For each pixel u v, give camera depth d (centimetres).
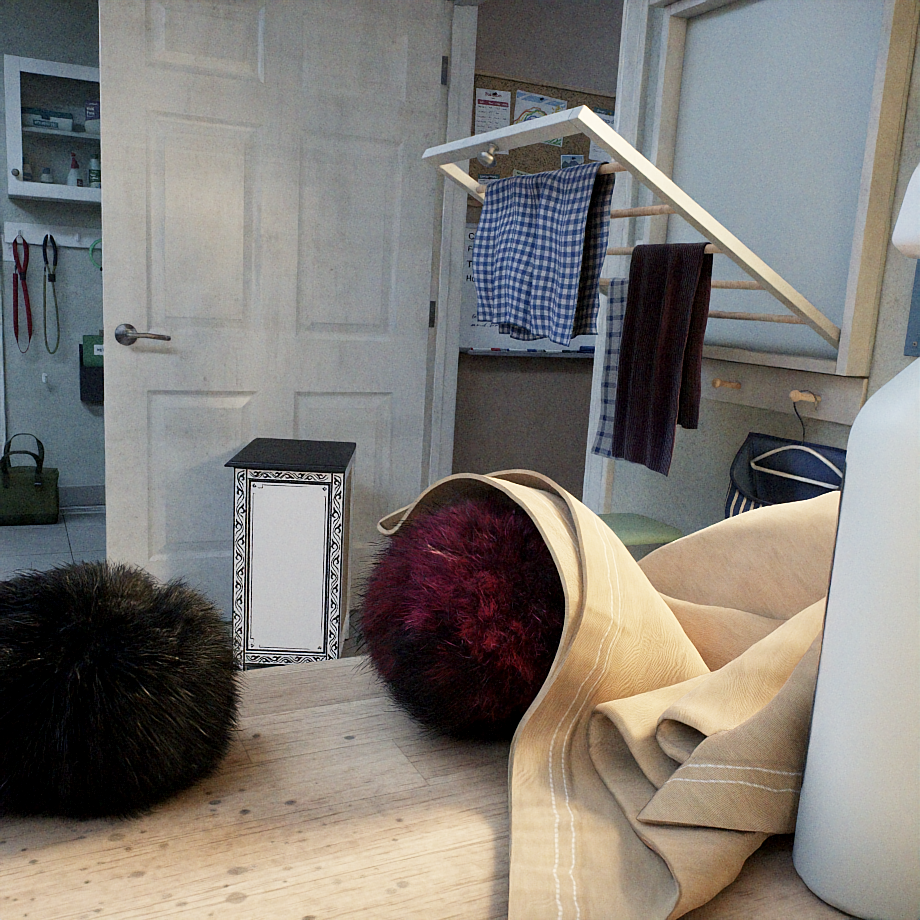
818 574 46.9
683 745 36.6
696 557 53.6
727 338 181.5
